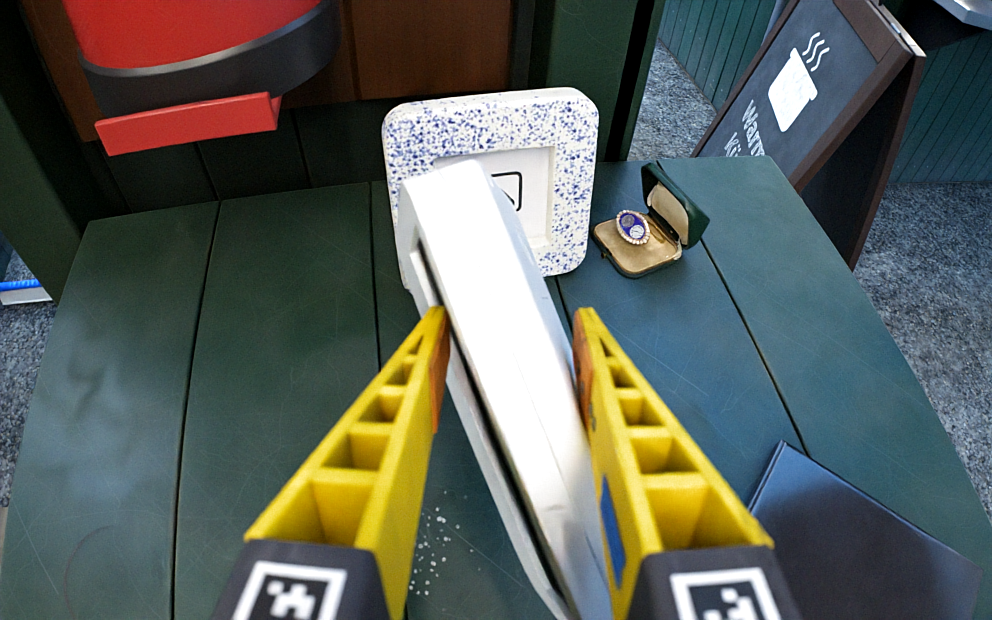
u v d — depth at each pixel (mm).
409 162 316
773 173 503
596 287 400
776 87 1225
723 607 63
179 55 219
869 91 861
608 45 400
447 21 406
